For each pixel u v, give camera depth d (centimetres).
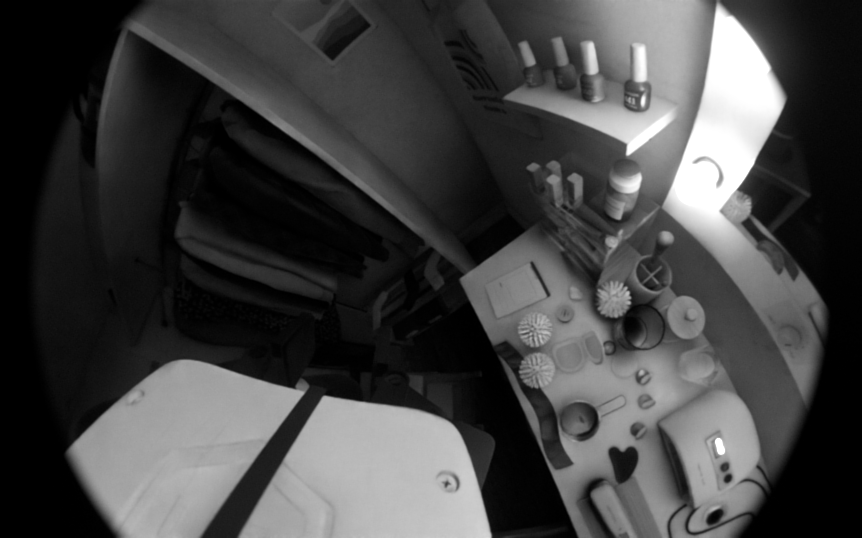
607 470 23.3
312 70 49.2
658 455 18.4
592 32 11.3
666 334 24.4
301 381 31.2
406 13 34.3
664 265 24.2
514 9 16.1
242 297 59.2
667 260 26.5
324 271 84.0
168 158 39.4
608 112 15.0
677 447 14.1
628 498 17.7
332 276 86.2
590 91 15.4
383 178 67.2
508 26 20.4
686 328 19.3
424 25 35.8
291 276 65.1
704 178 8.7
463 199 125.0
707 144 7.6
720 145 6.3
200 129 27.8
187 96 29.0
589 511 20.8
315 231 53.6
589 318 37.7
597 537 16.4
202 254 40.9
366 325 169.6
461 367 126.8
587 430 29.5
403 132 82.4
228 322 82.9
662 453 18.0
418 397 7.9
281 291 68.5
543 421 35.4
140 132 18.8
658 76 9.1
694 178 9.6
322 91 57.1
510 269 53.4
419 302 112.4
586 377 33.9
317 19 34.4
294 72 47.0
